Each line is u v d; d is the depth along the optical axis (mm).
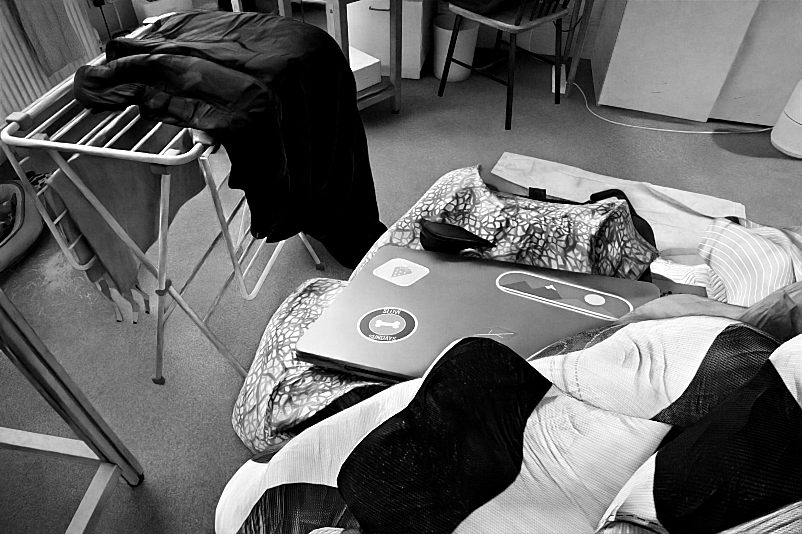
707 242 567
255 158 890
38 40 2034
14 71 2012
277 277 1704
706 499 140
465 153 2219
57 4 2088
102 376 1432
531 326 472
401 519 177
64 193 1027
